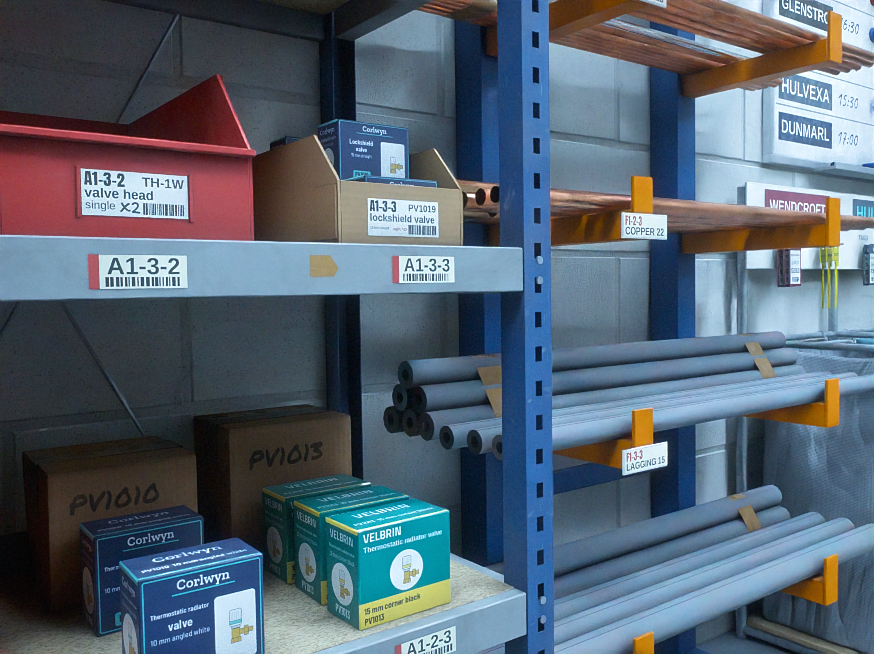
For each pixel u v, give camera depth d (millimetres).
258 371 1166
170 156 665
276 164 852
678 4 1201
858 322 2244
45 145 607
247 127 1145
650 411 1105
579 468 1511
